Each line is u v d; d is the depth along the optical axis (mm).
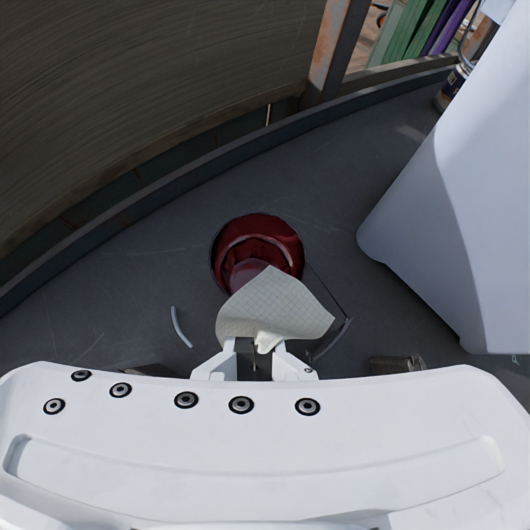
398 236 268
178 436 67
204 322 301
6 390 66
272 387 90
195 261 320
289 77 361
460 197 176
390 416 74
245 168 364
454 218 195
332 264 335
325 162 380
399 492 51
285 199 355
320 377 294
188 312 302
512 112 104
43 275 277
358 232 338
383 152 399
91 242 296
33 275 263
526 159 116
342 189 369
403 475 56
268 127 340
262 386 90
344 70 411
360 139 401
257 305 216
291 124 351
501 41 86
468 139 140
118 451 59
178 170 309
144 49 206
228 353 124
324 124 402
